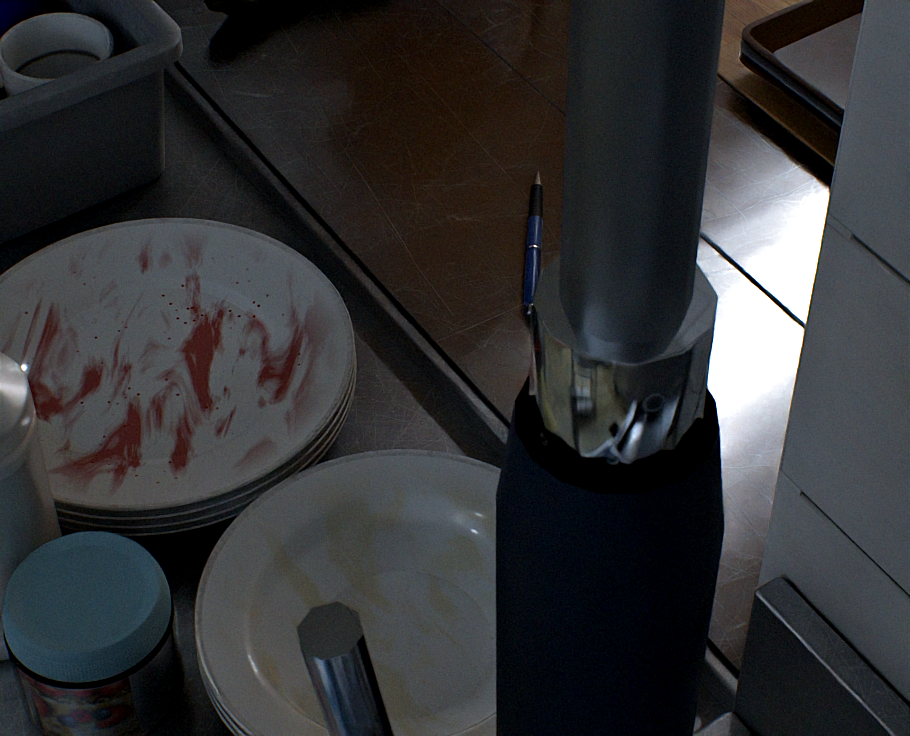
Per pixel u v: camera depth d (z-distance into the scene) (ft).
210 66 4.577
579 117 0.698
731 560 3.510
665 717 0.922
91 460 3.632
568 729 0.919
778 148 4.369
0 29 4.414
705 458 0.889
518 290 4.024
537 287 0.787
